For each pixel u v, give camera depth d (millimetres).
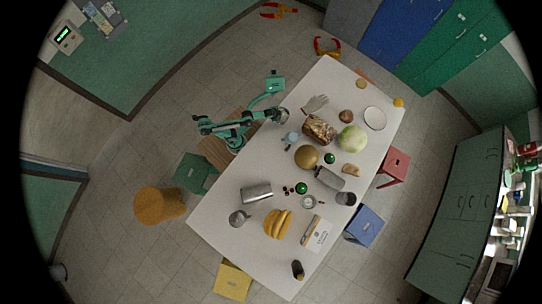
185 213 1577
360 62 2148
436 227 1480
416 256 1527
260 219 911
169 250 1470
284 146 1019
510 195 934
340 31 2098
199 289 1391
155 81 1794
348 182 982
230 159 1068
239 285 1068
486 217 972
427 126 1962
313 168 974
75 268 1246
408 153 1848
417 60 1697
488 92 1500
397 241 1590
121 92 1465
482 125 1886
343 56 2155
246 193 860
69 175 1271
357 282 1475
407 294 1429
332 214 933
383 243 1583
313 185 970
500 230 851
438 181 1779
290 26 2258
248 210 919
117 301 1233
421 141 1900
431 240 1435
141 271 1378
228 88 1941
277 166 987
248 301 1392
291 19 2304
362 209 1245
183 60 1954
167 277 1394
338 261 1529
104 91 1274
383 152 1040
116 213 1510
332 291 1448
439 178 1789
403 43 1656
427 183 1766
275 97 1935
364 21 1756
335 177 906
